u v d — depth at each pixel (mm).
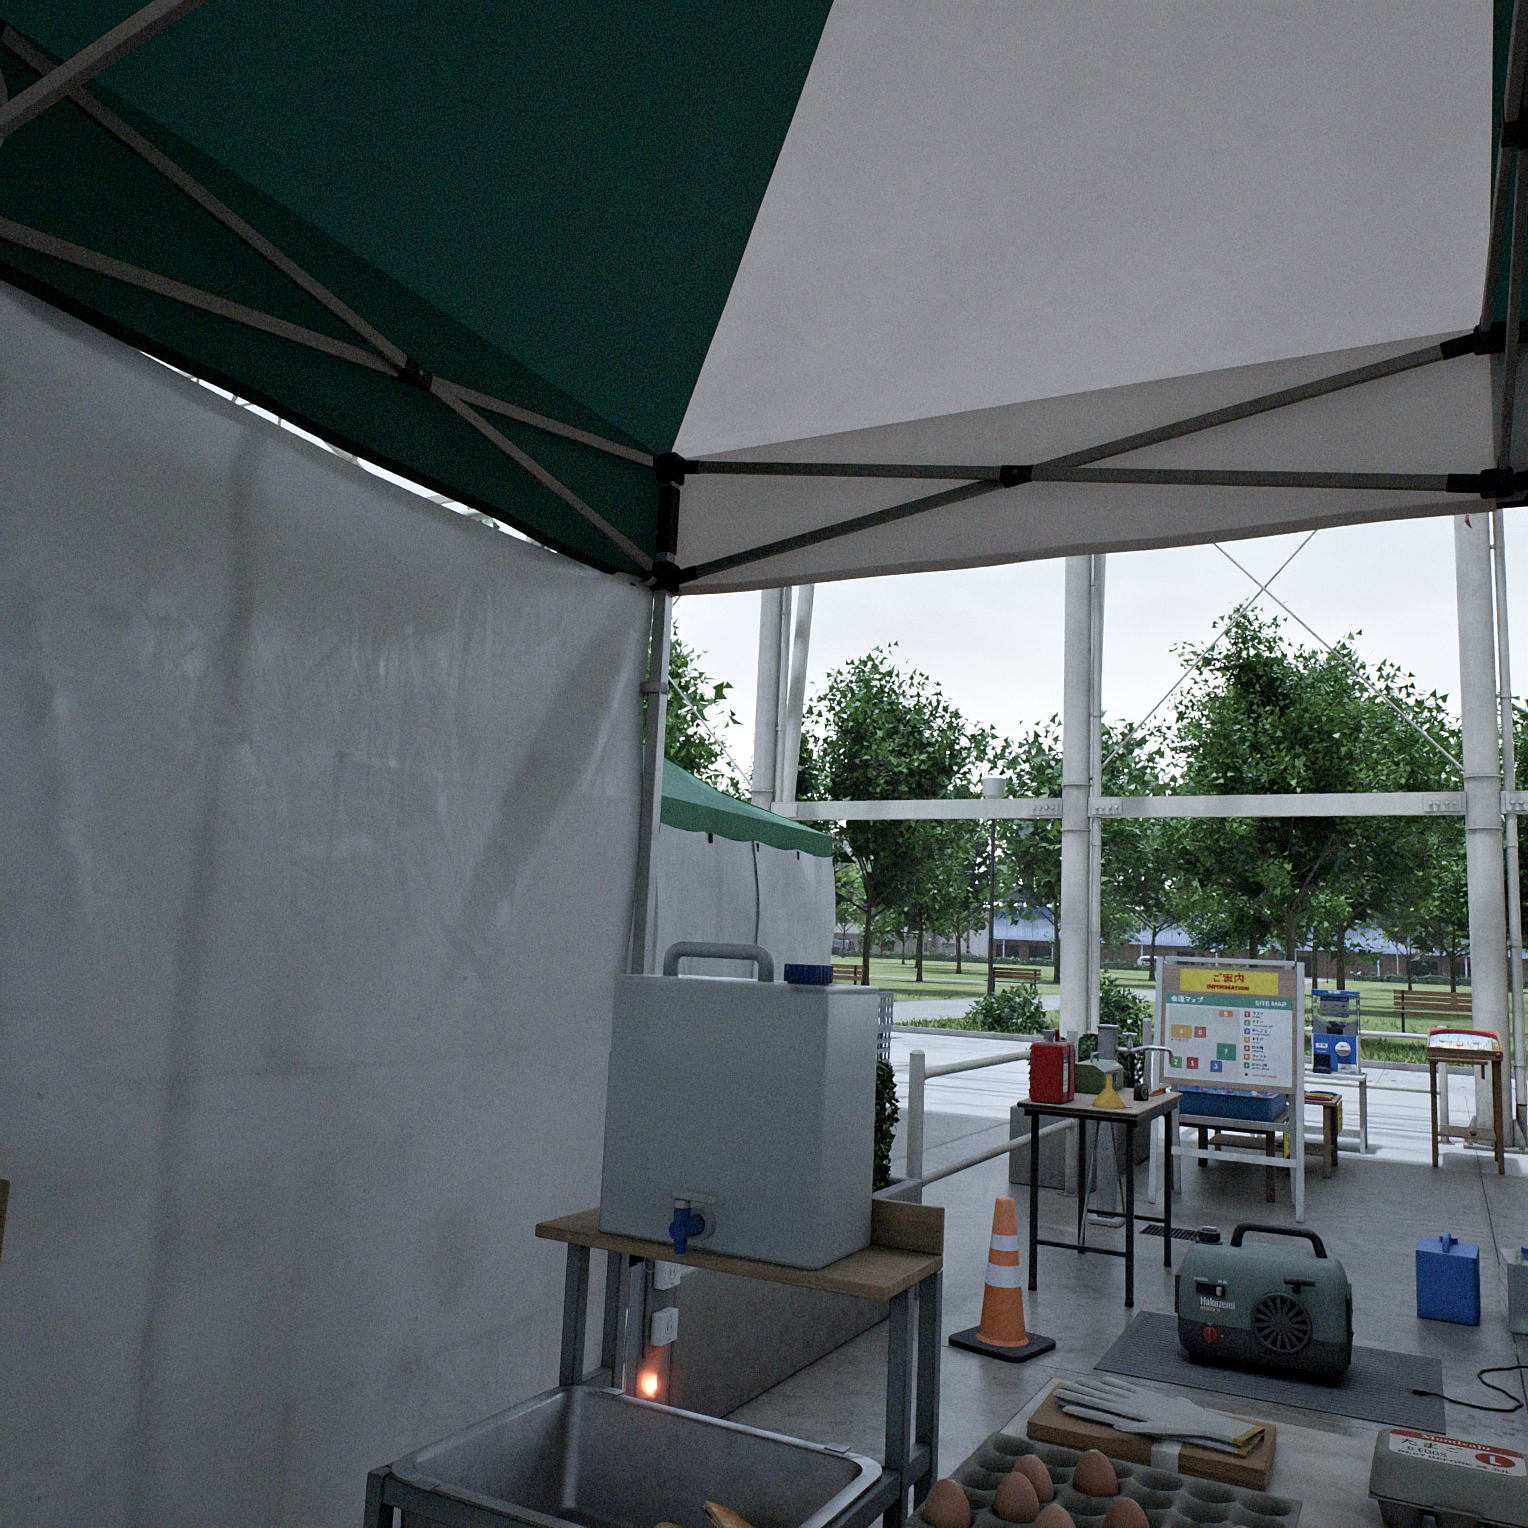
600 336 2245
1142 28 1668
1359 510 2013
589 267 2068
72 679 1499
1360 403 2040
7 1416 1408
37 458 1450
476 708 2161
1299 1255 3920
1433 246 1863
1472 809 9588
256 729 1738
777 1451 1576
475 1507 1374
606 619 2518
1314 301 1990
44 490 1457
